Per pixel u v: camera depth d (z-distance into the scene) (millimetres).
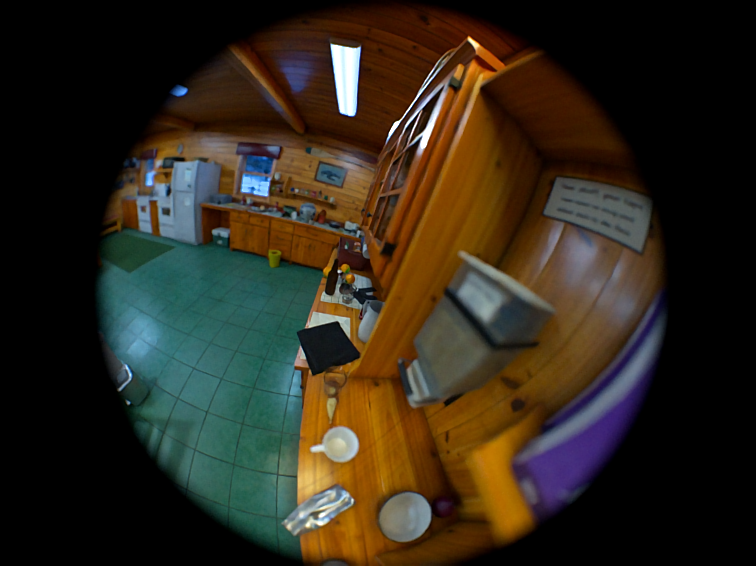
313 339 630
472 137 210
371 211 1184
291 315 1789
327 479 234
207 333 1046
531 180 263
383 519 156
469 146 220
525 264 308
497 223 317
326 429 361
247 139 1785
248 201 2332
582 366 139
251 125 1646
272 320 1599
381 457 330
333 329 726
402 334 459
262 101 1022
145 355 431
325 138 2199
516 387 255
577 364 150
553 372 191
